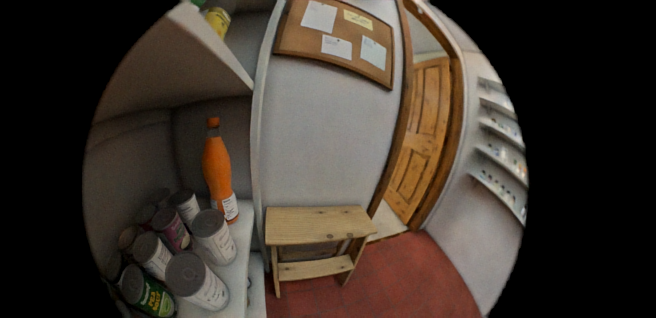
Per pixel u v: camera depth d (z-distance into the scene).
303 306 0.482
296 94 0.306
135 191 0.126
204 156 0.222
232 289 0.173
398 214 1.261
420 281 0.532
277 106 0.315
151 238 0.106
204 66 0.068
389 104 0.353
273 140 0.365
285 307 0.465
